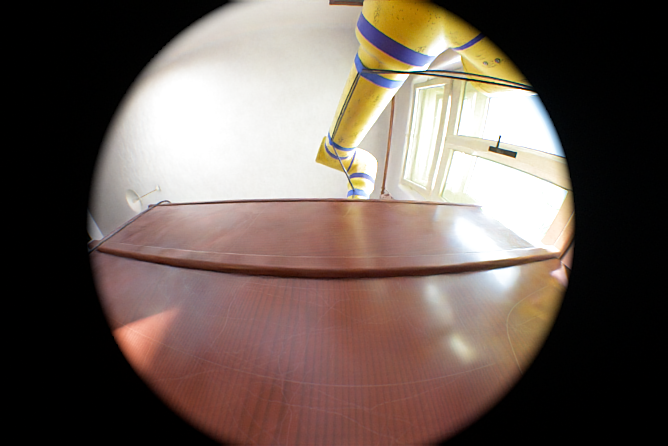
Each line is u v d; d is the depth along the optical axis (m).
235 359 0.120
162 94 1.197
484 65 0.156
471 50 0.144
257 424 0.079
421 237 0.275
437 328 0.145
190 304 0.162
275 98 1.360
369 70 0.240
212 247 0.247
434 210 0.370
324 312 0.170
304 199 0.405
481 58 0.147
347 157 0.610
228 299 0.176
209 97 1.298
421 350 0.128
